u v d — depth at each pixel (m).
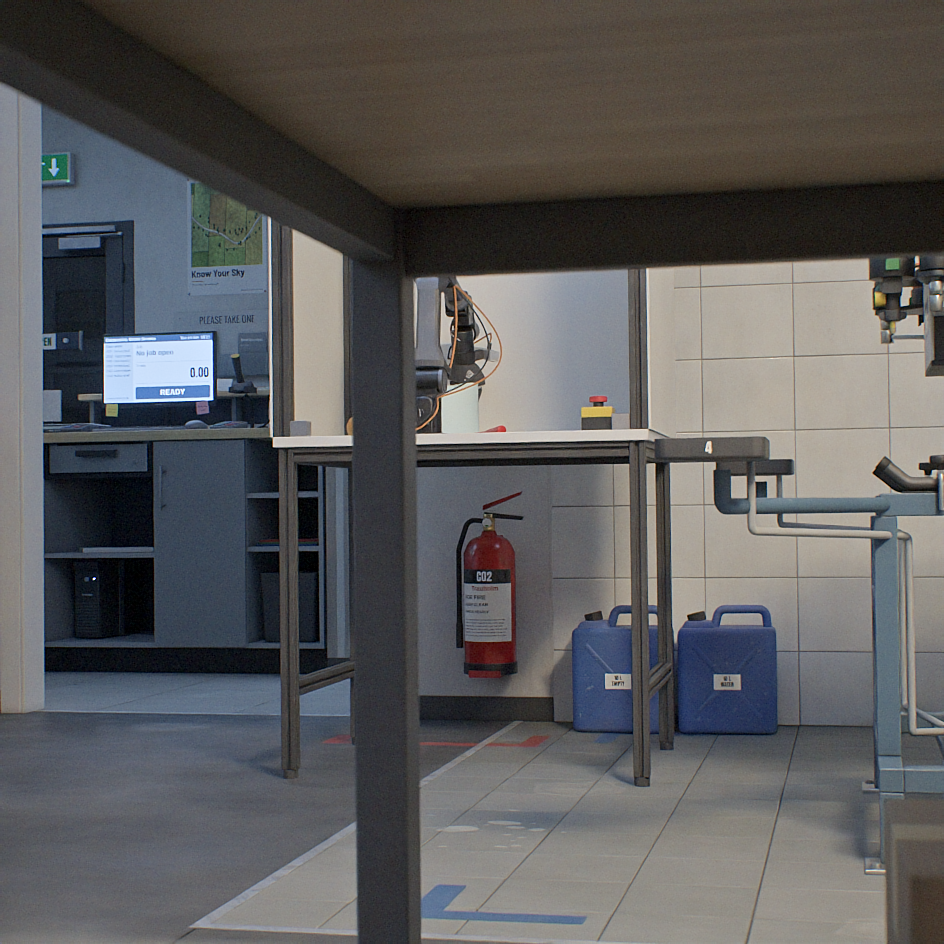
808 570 4.604
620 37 0.798
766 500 2.706
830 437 4.599
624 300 4.249
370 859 1.223
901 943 0.953
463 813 3.328
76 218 8.584
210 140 0.876
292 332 3.816
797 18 0.771
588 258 1.208
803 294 4.624
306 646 6.202
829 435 4.600
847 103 0.934
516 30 0.785
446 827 3.183
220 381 6.943
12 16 0.669
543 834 3.092
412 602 1.242
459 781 3.714
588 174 1.122
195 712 5.064
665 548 4.170
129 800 3.515
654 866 2.804
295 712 3.777
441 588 4.830
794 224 1.176
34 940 2.360
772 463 3.718
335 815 3.312
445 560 4.829
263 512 6.440
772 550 4.626
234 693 5.610
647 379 3.619
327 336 4.221
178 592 6.297
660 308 3.863
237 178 0.922
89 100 0.746
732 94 0.910
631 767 3.887
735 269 4.666
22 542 5.117
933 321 3.025
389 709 1.222
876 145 1.043
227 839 3.079
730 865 2.804
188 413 6.997
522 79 0.874
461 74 0.862
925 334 3.217
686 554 4.678
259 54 0.820
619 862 2.838
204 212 8.431
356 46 0.808
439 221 1.233
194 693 5.626
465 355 4.143
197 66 0.841
